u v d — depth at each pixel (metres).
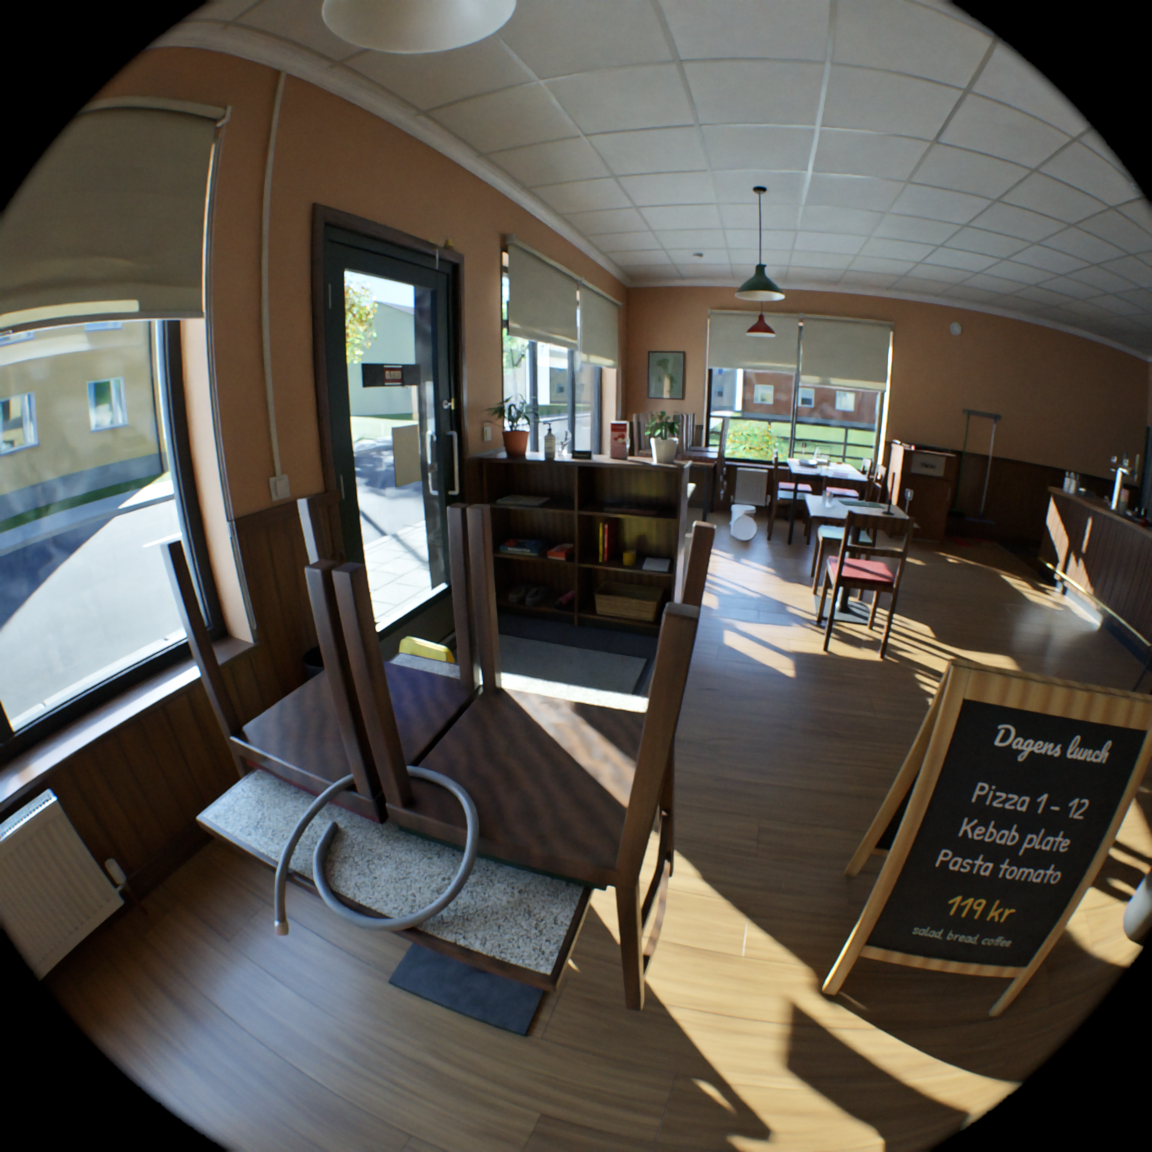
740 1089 0.776
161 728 1.265
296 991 0.971
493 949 0.562
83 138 0.542
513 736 0.906
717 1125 0.690
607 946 1.206
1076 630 2.857
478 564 0.945
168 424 1.356
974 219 2.292
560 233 3.656
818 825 1.590
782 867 1.435
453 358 2.649
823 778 1.819
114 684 1.223
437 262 2.257
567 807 0.739
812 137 1.870
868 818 1.589
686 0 0.993
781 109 1.663
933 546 4.913
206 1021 0.789
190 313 1.160
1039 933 0.723
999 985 0.834
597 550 3.254
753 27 1.094
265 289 1.424
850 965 0.961
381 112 1.642
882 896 0.930
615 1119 0.731
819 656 2.756
